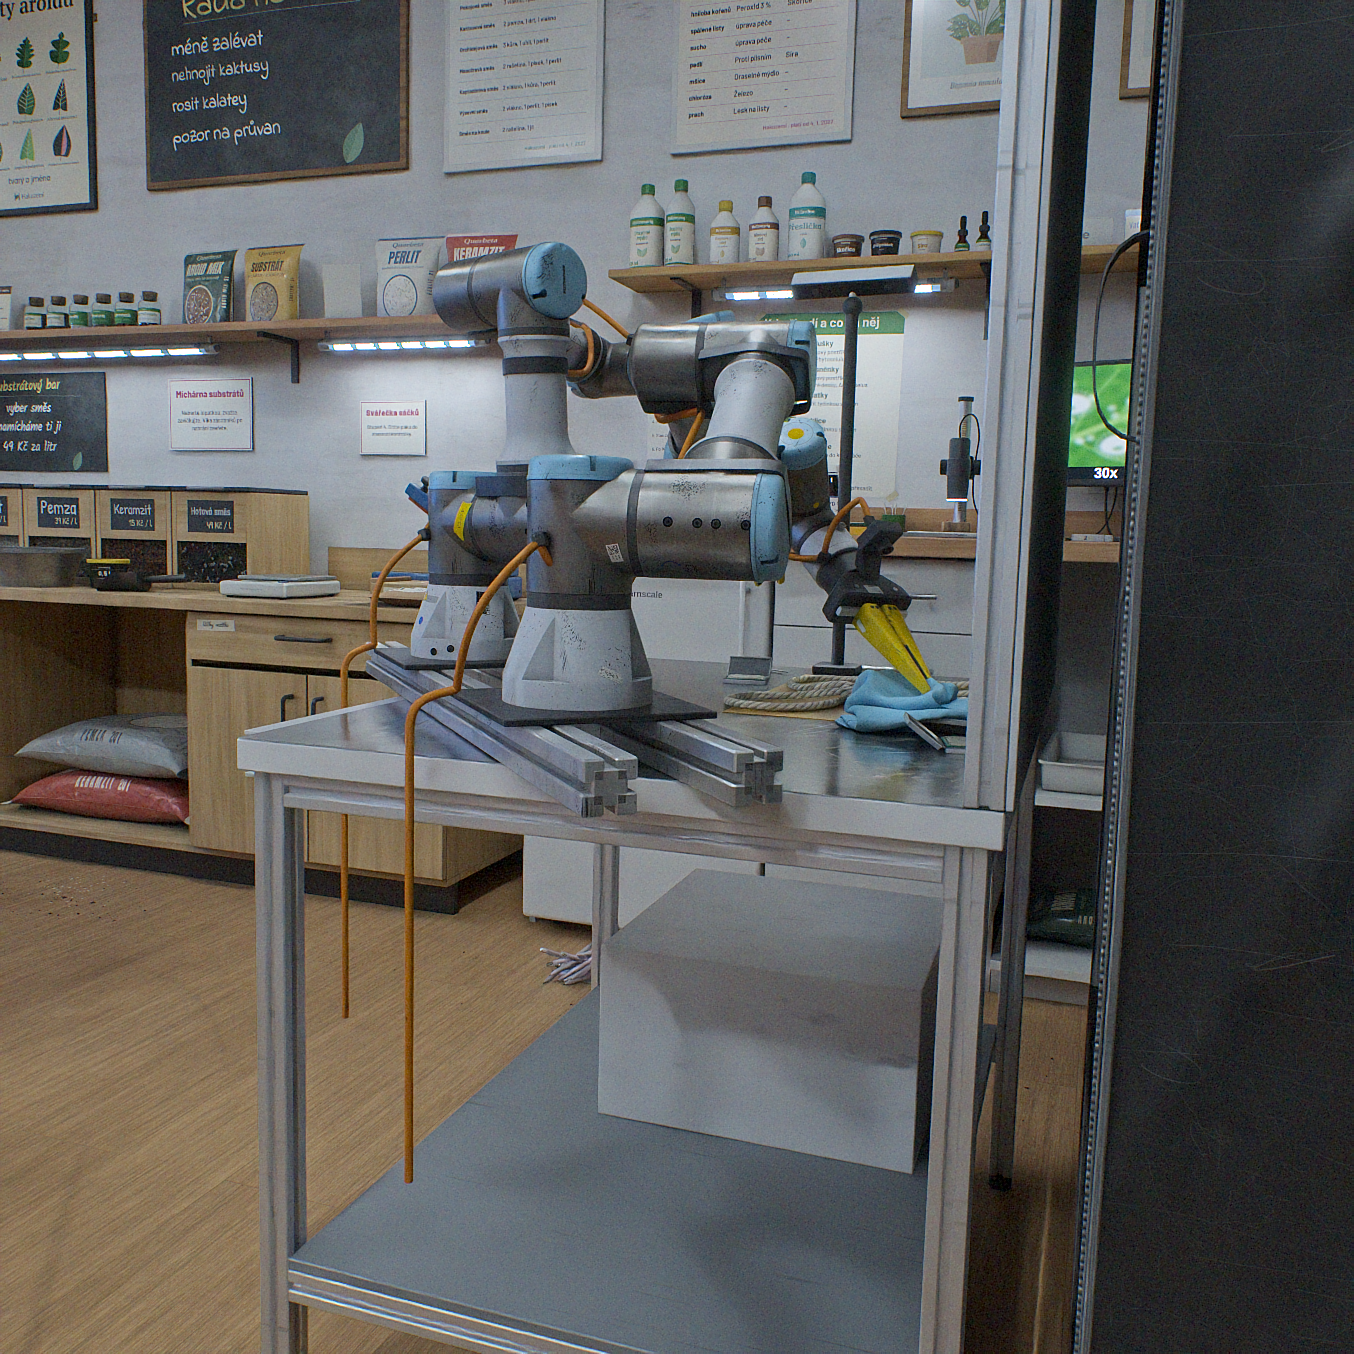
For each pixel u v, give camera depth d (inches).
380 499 135.21
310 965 99.15
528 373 48.97
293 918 44.14
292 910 44.12
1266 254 27.08
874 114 113.48
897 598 52.39
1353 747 27.44
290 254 131.21
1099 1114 29.62
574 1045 63.81
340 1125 72.98
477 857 115.65
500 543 50.68
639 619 101.57
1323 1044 28.06
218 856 121.40
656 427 123.52
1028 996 96.28
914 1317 42.29
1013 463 33.30
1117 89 106.40
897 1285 44.07
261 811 43.20
